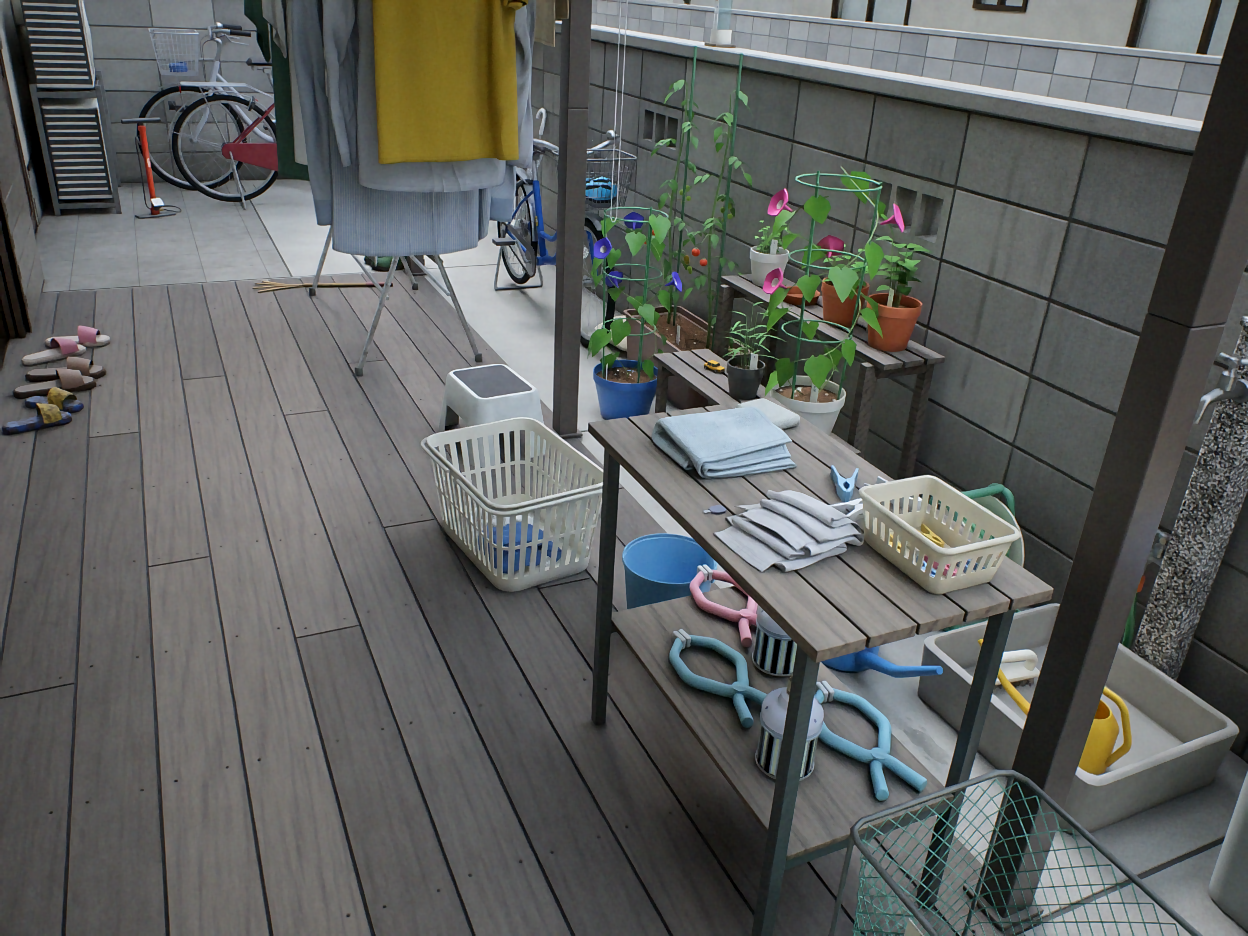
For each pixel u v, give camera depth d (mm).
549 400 3768
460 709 2156
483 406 3162
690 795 1966
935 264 2798
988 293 2632
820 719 1599
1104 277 2301
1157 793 1987
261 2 2983
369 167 2214
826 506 1532
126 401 3524
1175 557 2124
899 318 2713
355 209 2375
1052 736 1563
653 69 4146
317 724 2094
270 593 2509
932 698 2245
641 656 1920
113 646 2283
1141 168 2176
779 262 3256
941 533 1530
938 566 1365
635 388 3515
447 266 5386
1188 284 1248
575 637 2415
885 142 2914
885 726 1738
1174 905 1797
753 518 1497
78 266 4997
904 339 2765
